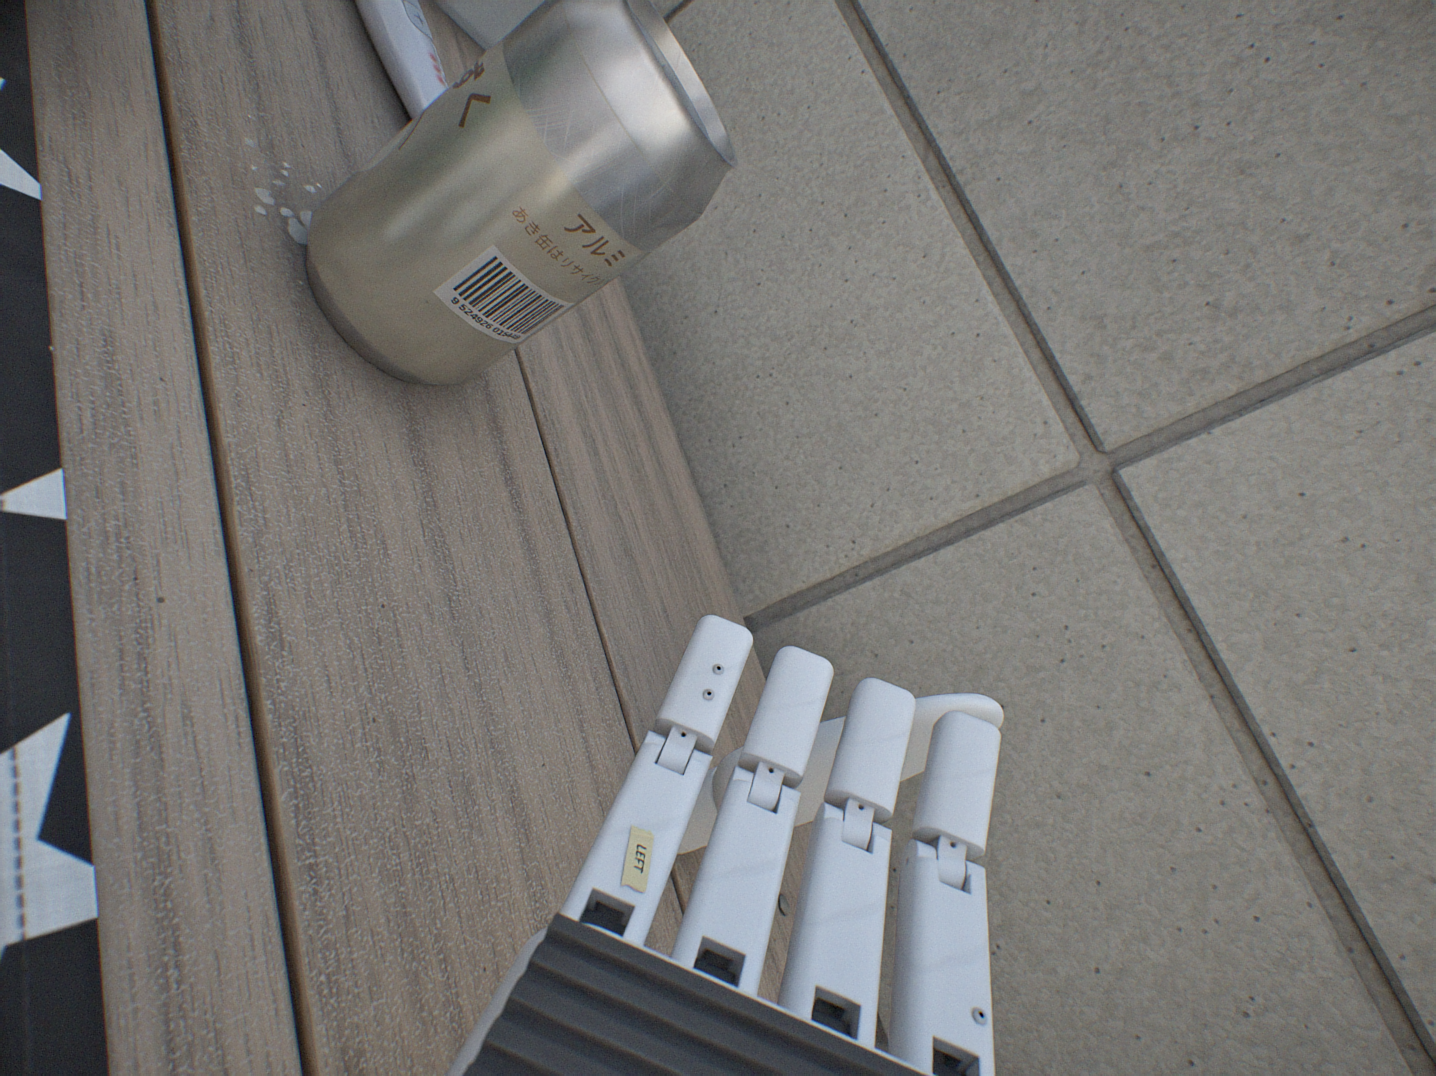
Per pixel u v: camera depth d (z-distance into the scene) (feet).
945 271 1.297
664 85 0.608
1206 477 1.085
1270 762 1.017
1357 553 0.996
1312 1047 0.956
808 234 1.426
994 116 1.295
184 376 0.593
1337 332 1.038
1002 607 1.190
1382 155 1.040
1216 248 1.117
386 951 0.531
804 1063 0.327
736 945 0.423
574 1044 0.302
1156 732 1.075
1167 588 1.106
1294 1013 0.968
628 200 0.653
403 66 1.031
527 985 0.316
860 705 0.568
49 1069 0.363
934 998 0.427
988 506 1.235
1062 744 1.127
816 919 0.449
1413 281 1.007
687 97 0.748
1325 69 1.083
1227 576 1.058
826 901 0.460
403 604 0.681
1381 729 0.963
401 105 1.074
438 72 1.057
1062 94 1.248
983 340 1.253
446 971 0.563
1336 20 1.084
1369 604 0.984
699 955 0.432
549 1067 0.283
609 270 0.728
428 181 0.659
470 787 0.656
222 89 0.773
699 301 1.520
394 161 0.679
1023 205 1.254
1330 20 1.088
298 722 0.550
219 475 0.592
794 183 1.454
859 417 1.334
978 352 1.254
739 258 1.490
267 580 0.578
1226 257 1.110
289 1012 0.465
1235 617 1.048
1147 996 1.041
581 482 1.043
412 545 0.722
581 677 0.855
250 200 0.738
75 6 0.660
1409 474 0.982
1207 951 1.017
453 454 0.834
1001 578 1.196
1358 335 1.033
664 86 0.608
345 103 0.955
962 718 0.569
